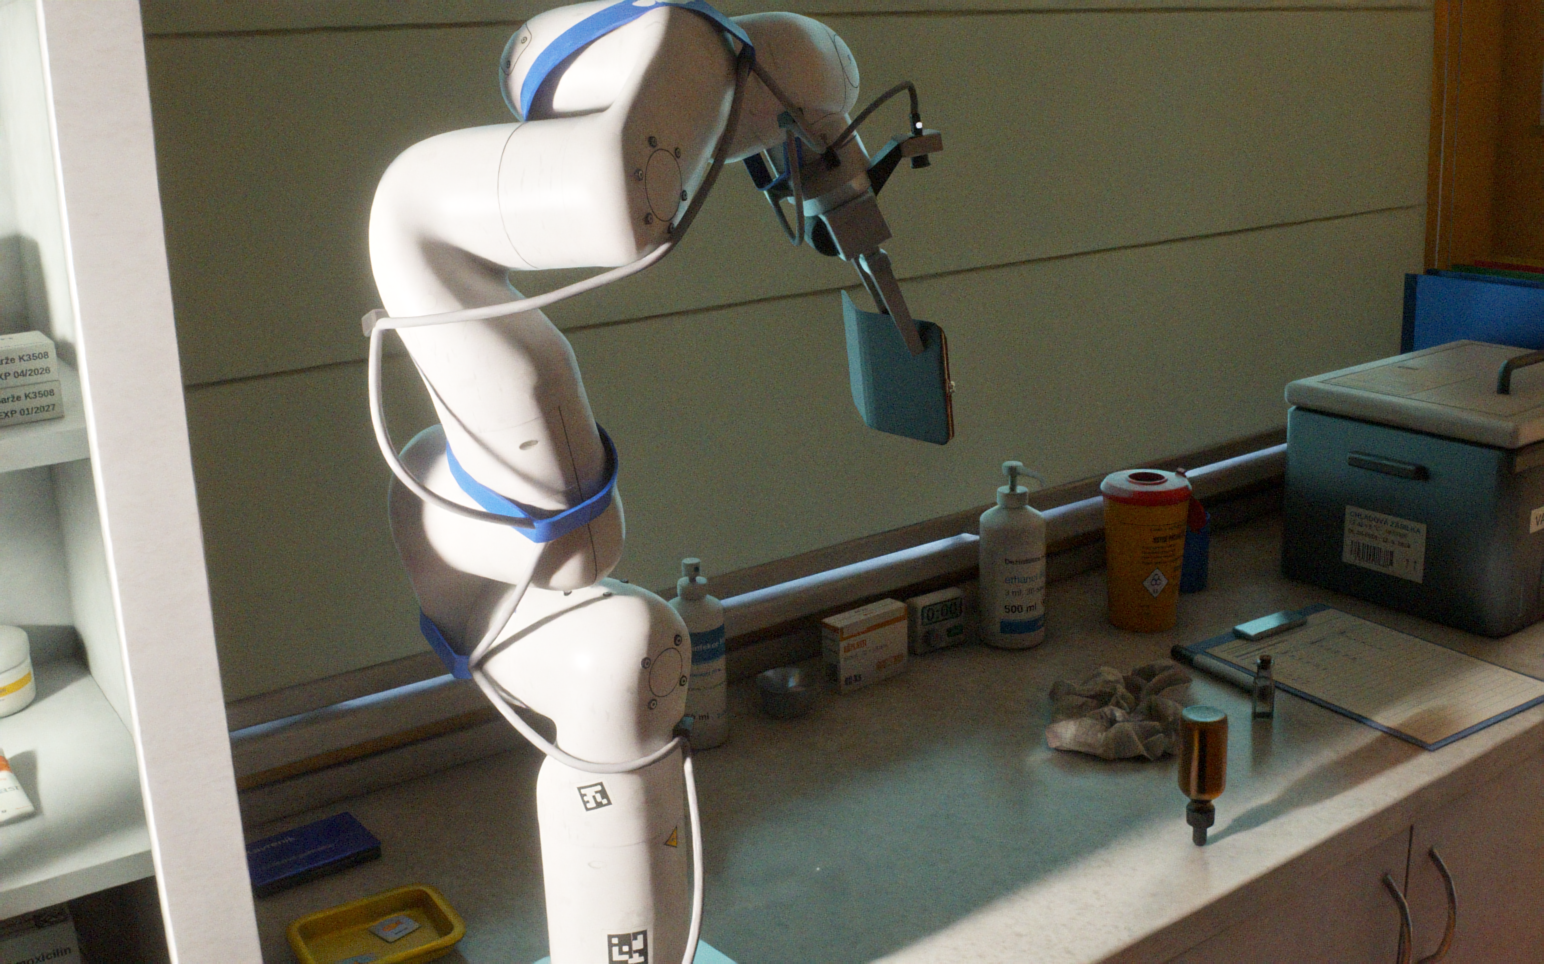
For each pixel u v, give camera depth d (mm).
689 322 1488
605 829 941
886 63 1572
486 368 826
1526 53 2230
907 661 1612
